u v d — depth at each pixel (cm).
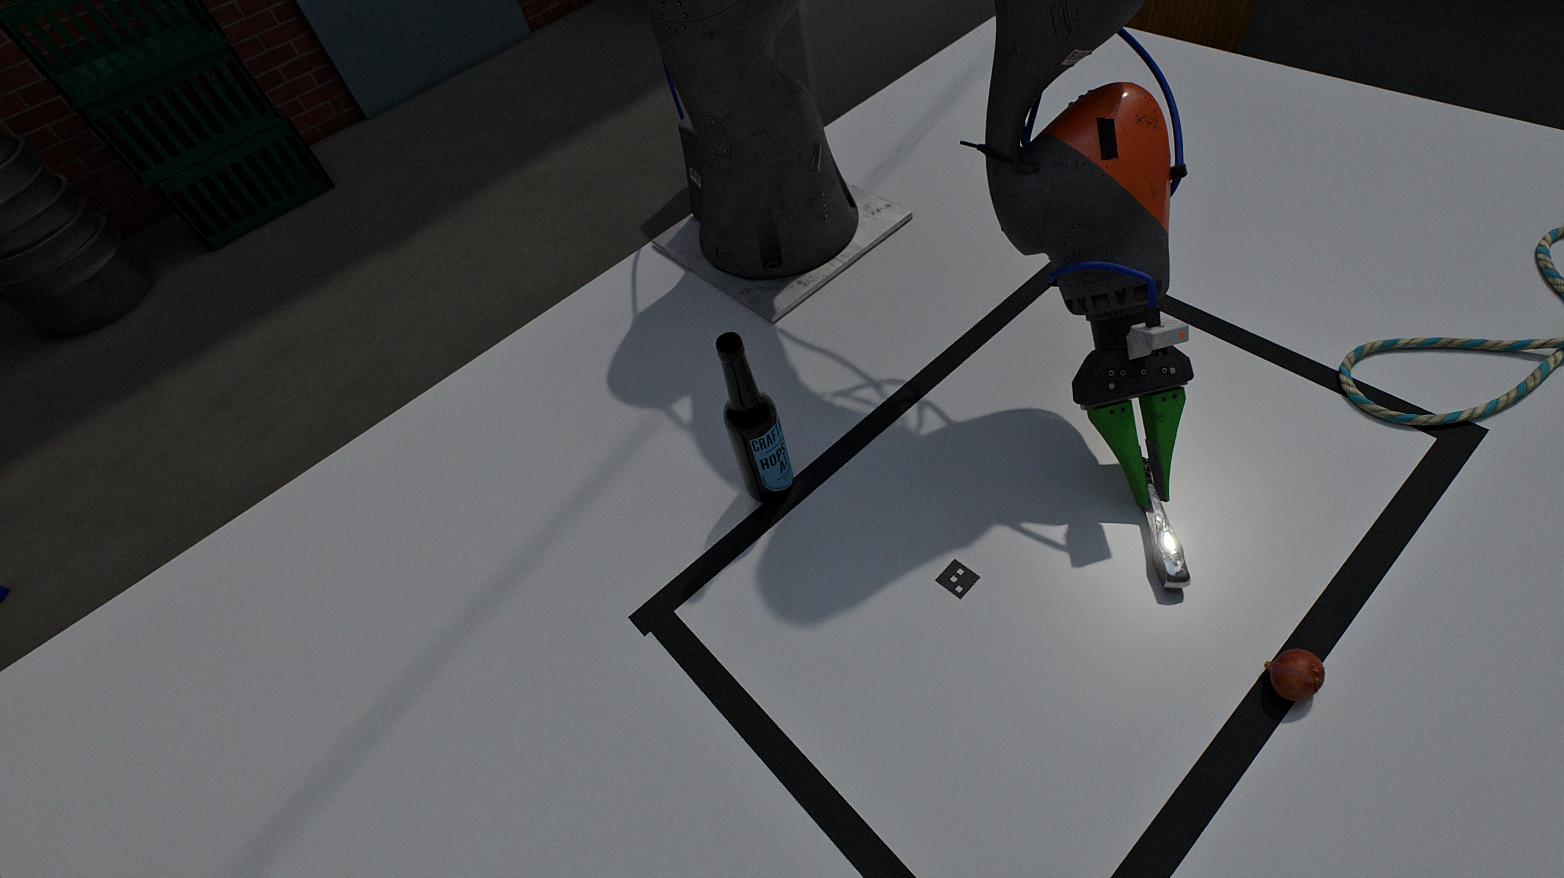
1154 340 69.5
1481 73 253.1
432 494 97.1
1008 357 96.7
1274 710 66.7
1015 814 64.8
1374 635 69.3
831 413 95.4
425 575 89.5
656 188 285.4
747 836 66.9
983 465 87.2
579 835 69.0
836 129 136.0
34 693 87.6
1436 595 70.7
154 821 76.0
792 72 236.1
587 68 358.4
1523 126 108.9
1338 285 95.8
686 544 86.7
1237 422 85.6
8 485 237.3
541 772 73.1
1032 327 99.2
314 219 310.3
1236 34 272.0
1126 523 80.0
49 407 258.9
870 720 71.5
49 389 265.3
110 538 216.6
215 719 81.9
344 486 100.3
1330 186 107.3
